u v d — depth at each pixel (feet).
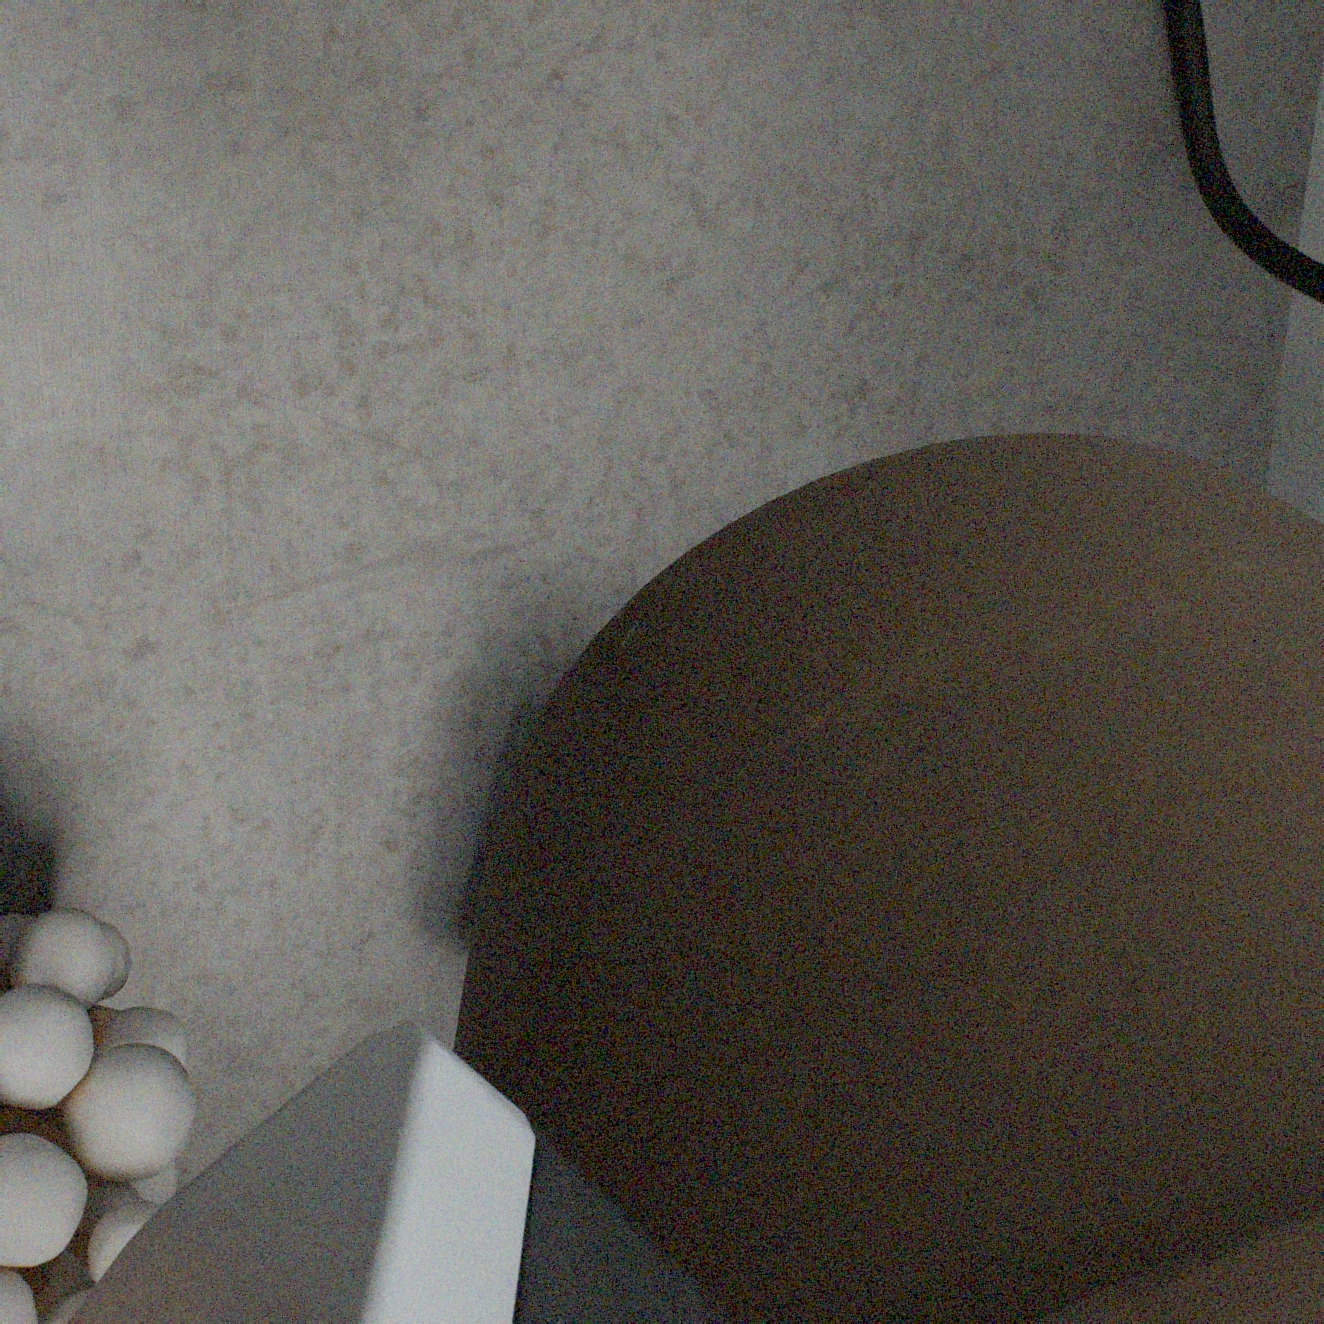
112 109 1.046
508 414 1.199
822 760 0.353
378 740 1.231
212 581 1.152
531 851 0.416
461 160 1.137
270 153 1.089
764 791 0.355
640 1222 0.299
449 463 1.193
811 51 1.209
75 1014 0.970
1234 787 0.312
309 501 1.162
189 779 1.185
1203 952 0.280
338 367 1.144
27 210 1.044
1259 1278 0.208
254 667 1.180
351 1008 1.284
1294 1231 0.211
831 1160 0.279
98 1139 0.974
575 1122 0.332
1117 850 0.304
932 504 0.419
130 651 1.144
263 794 1.209
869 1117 0.281
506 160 1.148
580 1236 0.225
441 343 1.166
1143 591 0.371
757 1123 0.294
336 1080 0.238
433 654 1.228
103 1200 0.991
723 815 0.357
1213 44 1.335
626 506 1.254
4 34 1.013
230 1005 1.245
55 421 1.085
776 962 0.318
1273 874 0.292
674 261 1.214
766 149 1.217
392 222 1.131
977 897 0.306
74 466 1.097
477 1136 0.222
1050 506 0.409
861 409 1.306
